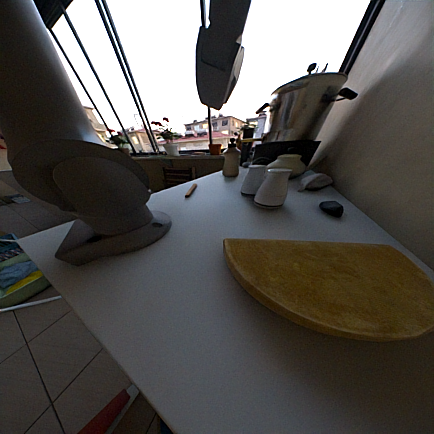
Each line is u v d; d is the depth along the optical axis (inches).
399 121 7.19
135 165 3.65
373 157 8.22
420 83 6.72
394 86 8.68
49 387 16.63
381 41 13.21
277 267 3.25
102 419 11.32
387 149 7.32
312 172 20.05
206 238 5.71
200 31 8.06
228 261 3.76
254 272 3.17
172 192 12.59
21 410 15.18
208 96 11.44
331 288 2.70
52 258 4.91
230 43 8.08
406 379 2.10
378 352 2.39
